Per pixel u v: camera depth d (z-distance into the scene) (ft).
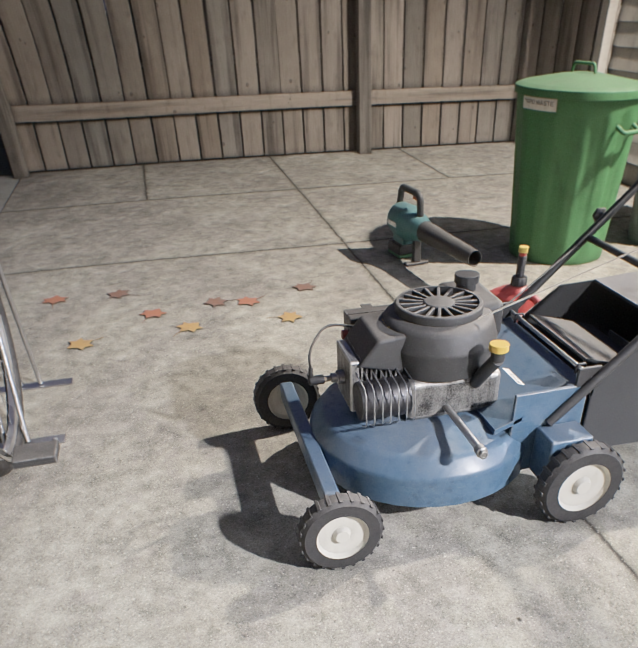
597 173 8.708
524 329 5.429
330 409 5.032
